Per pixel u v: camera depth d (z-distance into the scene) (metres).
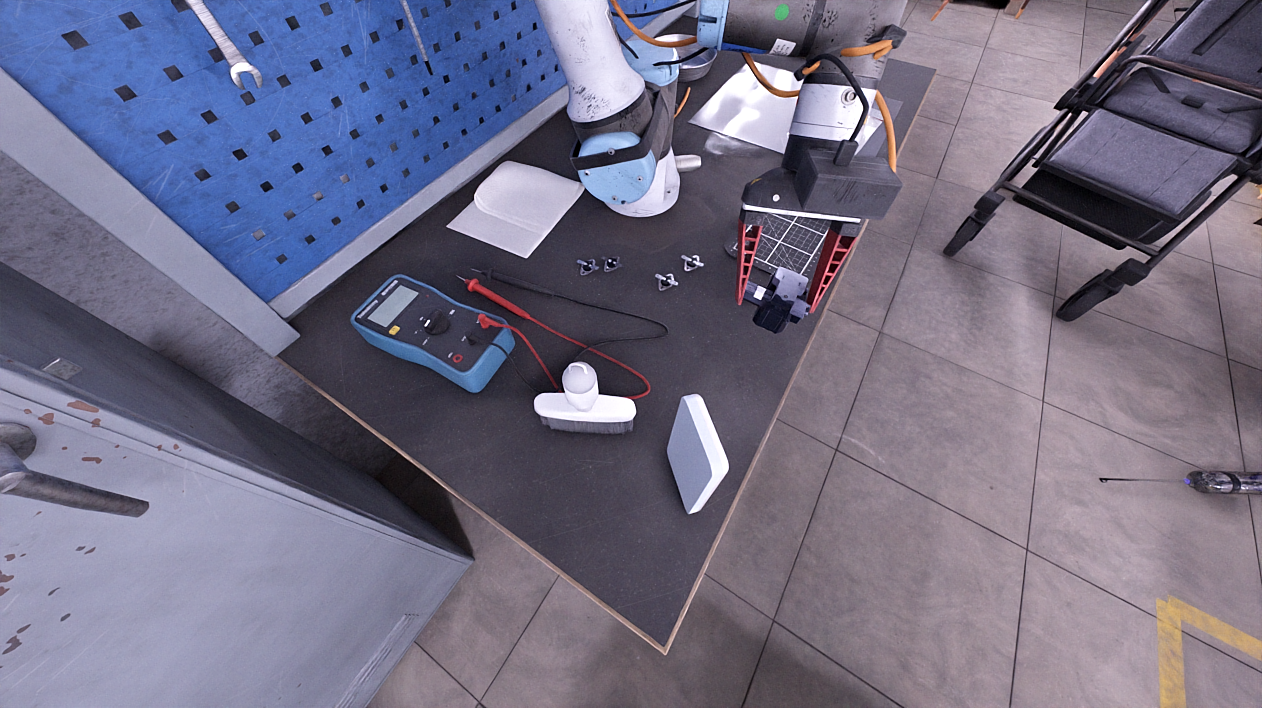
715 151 0.772
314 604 0.620
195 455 0.385
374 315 0.523
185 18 0.359
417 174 0.612
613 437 0.481
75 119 0.334
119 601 0.385
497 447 0.476
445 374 0.510
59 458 0.306
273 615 0.559
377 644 0.839
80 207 0.349
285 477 0.502
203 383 0.700
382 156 0.556
